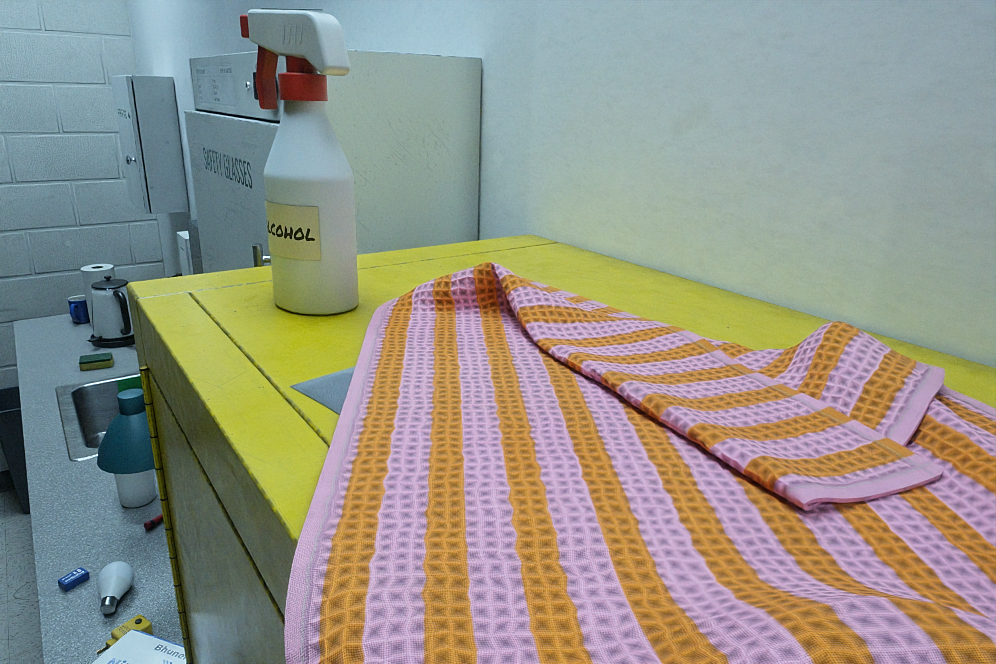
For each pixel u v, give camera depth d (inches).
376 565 9.50
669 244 26.35
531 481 11.70
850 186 20.27
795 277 22.23
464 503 11.04
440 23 36.84
